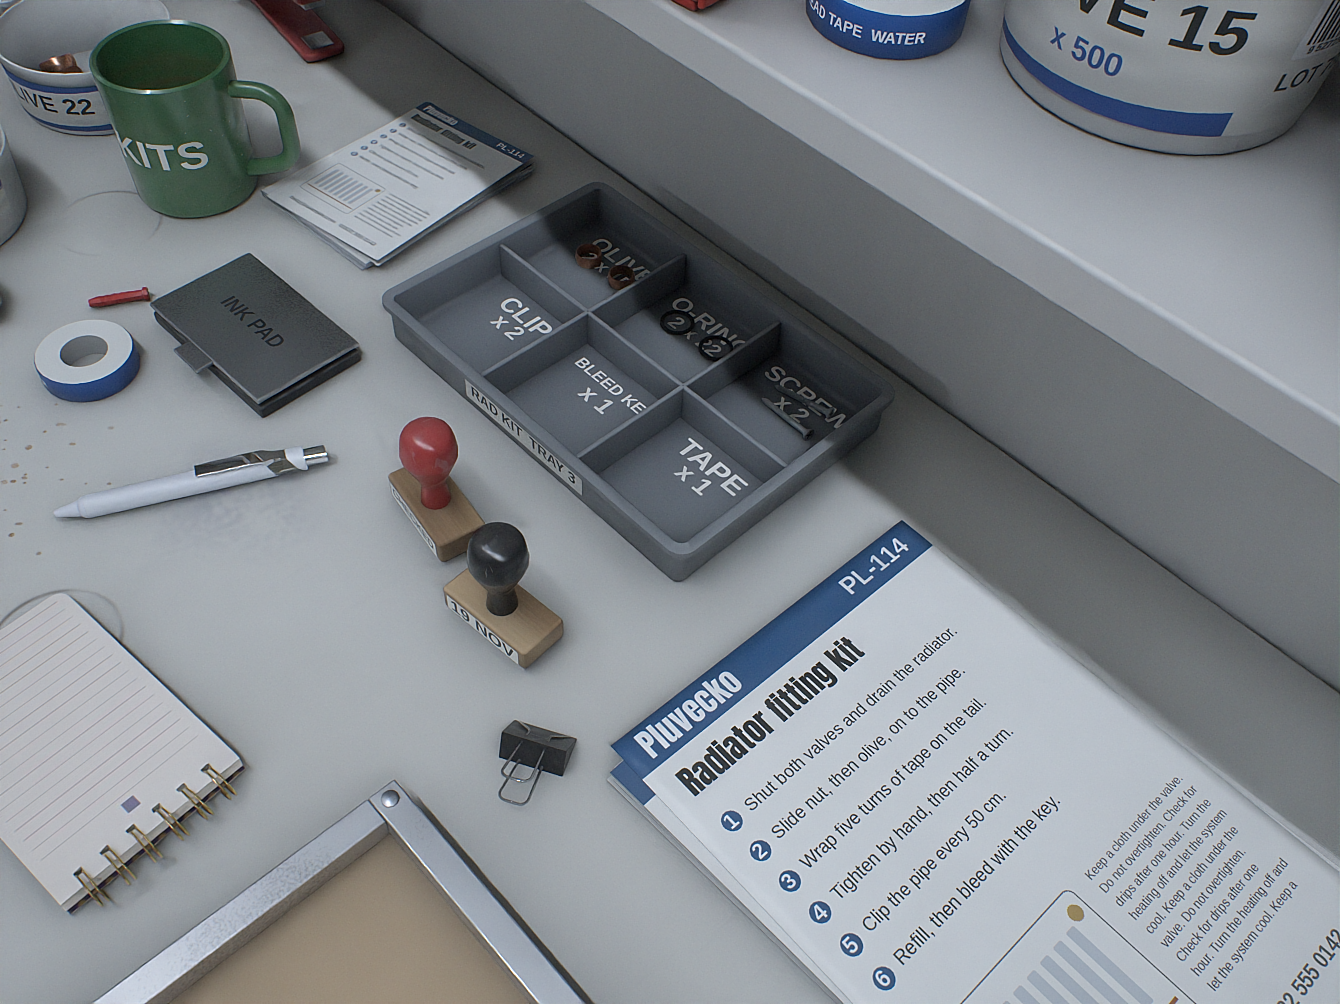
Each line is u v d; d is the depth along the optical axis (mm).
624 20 421
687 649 608
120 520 637
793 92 379
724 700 583
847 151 375
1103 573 655
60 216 784
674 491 667
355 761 560
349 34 937
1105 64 350
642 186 845
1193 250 337
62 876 505
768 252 780
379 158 830
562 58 836
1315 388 306
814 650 603
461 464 675
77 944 502
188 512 643
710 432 686
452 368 693
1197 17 328
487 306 750
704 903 528
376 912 505
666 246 766
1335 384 307
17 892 513
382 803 519
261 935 496
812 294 769
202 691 577
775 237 767
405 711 577
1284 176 362
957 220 356
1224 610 653
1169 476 632
